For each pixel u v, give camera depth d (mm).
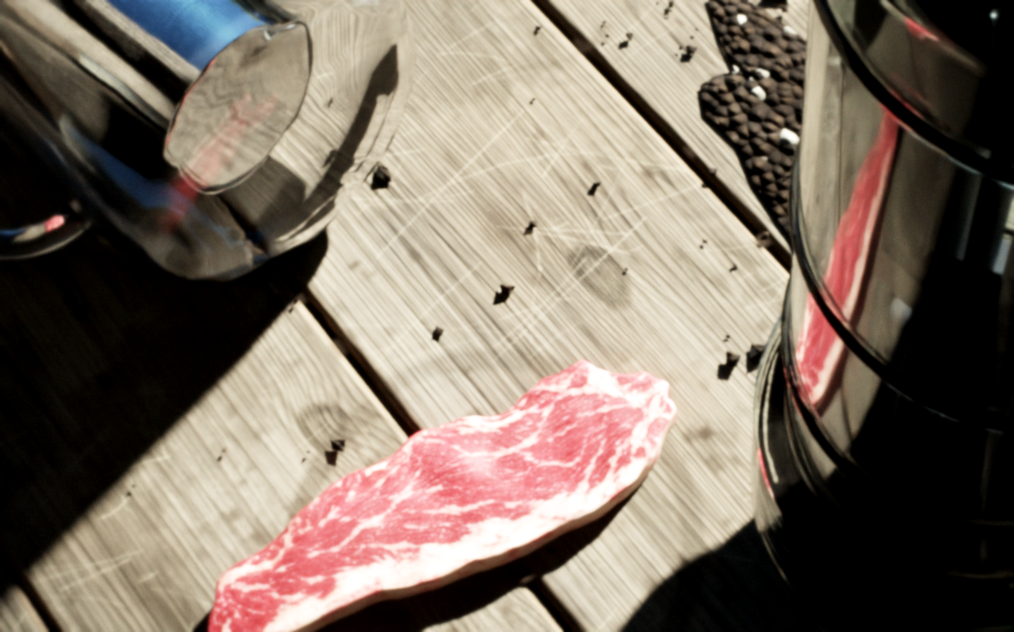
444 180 598
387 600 540
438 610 538
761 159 589
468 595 539
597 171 595
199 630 541
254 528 553
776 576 533
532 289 579
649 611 532
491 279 582
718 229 583
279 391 572
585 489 538
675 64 610
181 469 563
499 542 533
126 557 552
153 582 548
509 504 538
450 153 602
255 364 576
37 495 563
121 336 584
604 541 542
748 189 588
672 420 549
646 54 613
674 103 604
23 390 579
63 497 562
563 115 605
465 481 541
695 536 540
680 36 615
